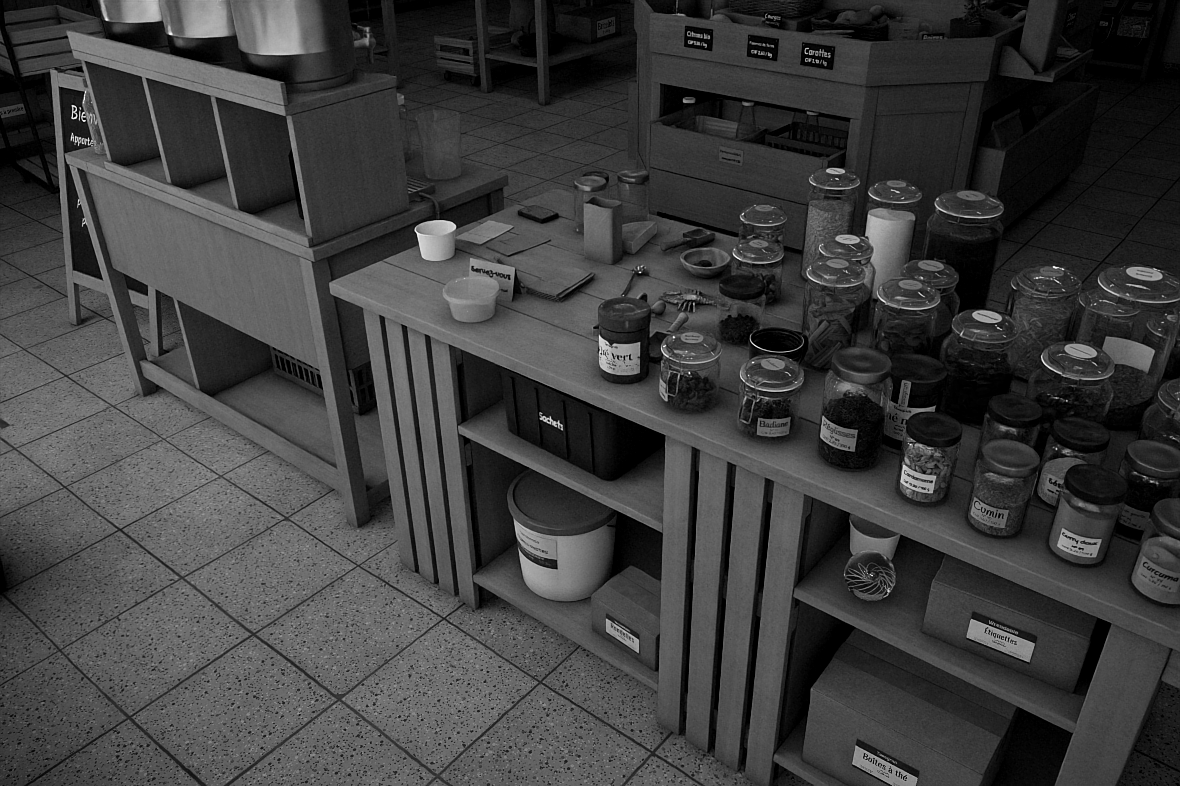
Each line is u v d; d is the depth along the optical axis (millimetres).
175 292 2718
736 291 1744
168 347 3423
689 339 1575
